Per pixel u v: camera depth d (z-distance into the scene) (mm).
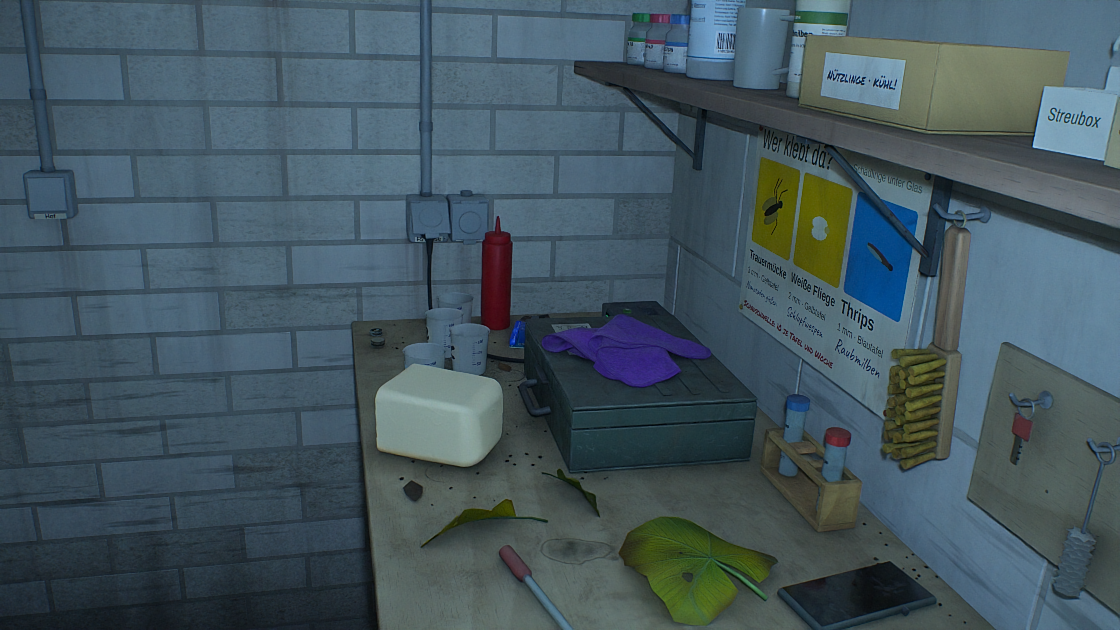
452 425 1092
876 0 1082
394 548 962
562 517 1037
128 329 1596
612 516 1044
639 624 859
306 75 1530
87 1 1413
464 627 843
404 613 859
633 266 1798
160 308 1597
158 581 1771
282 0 1482
